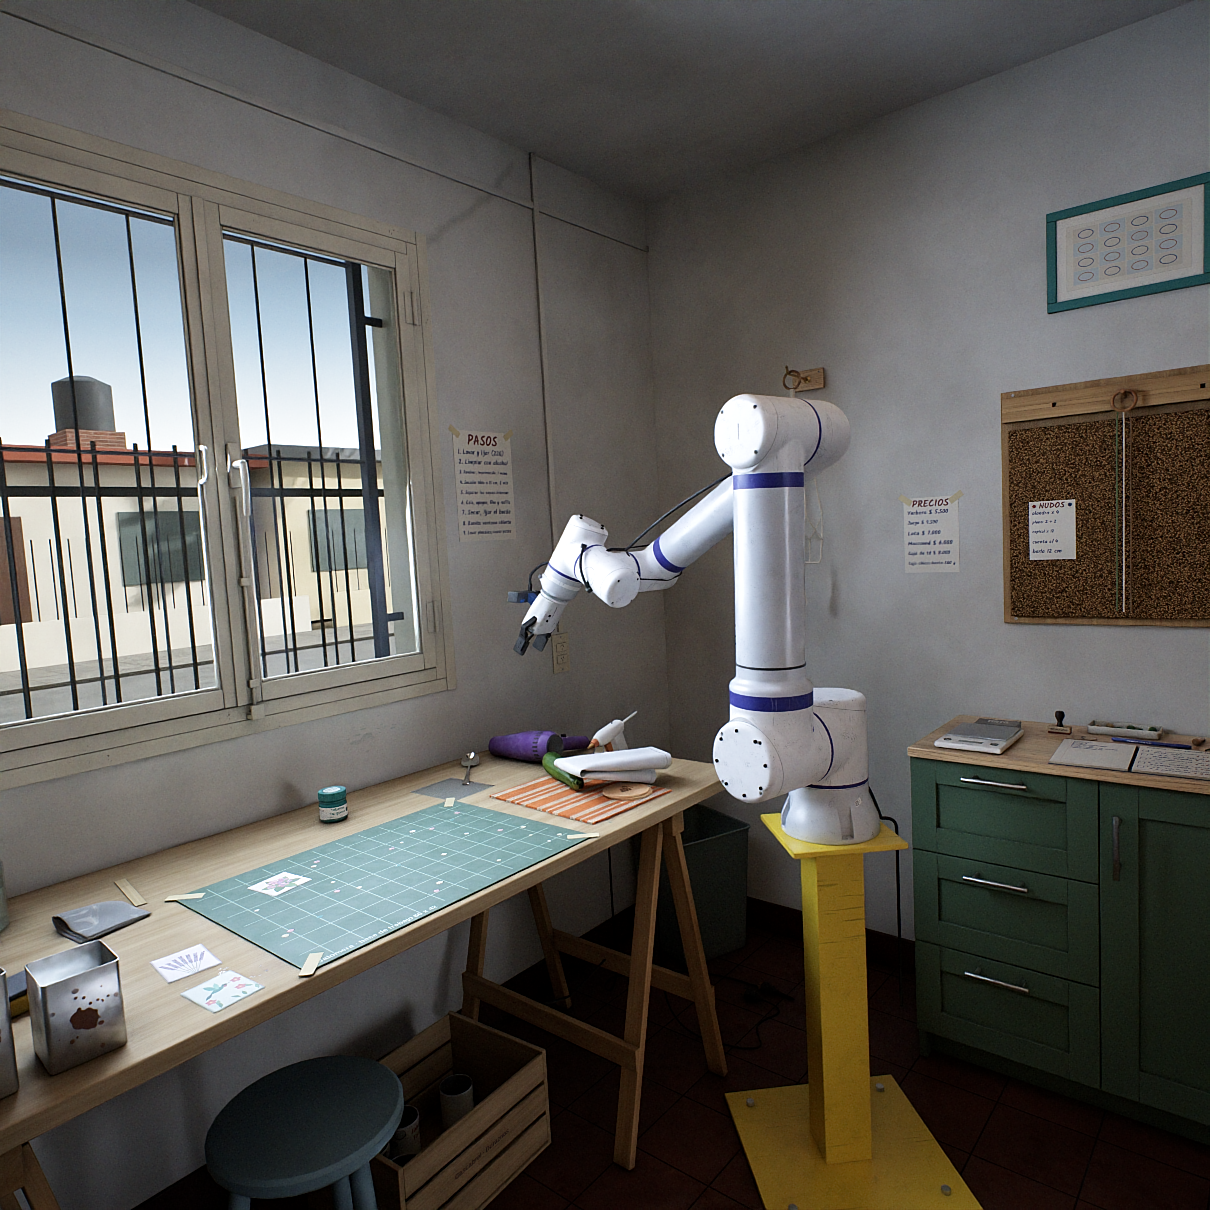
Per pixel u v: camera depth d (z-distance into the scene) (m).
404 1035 2.110
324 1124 1.302
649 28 1.849
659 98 2.150
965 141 2.181
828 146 2.413
